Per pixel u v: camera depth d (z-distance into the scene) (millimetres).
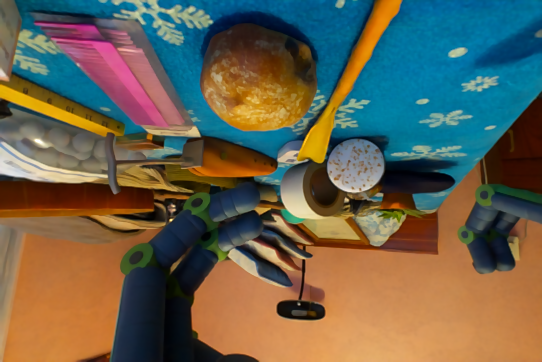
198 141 479
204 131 463
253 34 206
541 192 1196
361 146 440
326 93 317
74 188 467
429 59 251
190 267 147
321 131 408
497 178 1324
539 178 1208
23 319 1563
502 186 219
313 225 1541
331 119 352
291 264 1586
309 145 446
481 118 365
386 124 399
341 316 1831
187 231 141
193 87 322
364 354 1743
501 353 1490
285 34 228
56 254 1717
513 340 1479
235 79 212
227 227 155
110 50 234
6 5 194
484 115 356
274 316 2008
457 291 1608
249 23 213
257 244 1419
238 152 517
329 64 264
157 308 117
